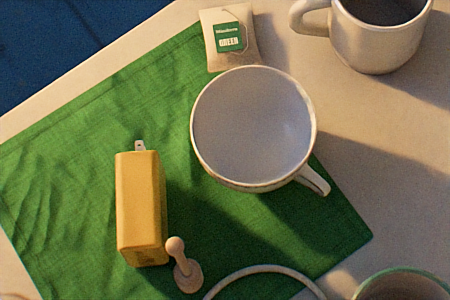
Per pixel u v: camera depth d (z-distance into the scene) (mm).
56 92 802
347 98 796
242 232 746
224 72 745
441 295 652
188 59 813
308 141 750
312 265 734
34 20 1681
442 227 747
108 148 779
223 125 773
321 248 740
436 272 731
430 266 733
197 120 748
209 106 762
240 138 773
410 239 743
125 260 717
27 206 758
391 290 696
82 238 746
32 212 756
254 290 727
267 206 755
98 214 755
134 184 702
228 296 725
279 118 775
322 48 816
